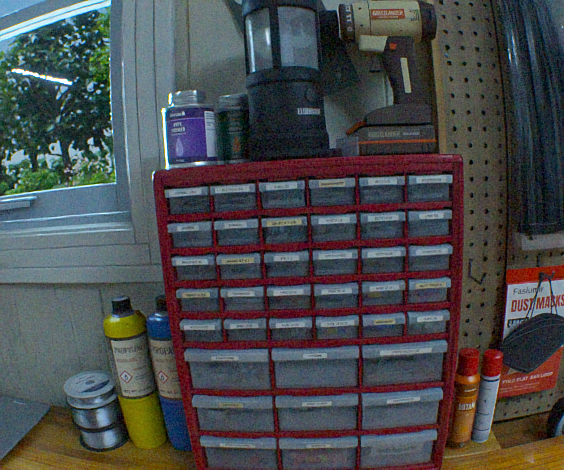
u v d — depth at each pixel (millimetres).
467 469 542
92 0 690
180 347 542
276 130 490
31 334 750
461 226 481
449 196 492
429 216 480
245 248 511
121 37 630
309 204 497
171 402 630
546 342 605
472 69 574
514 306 616
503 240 618
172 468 605
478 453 576
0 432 622
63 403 776
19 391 785
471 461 558
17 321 748
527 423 666
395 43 527
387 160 474
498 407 672
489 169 600
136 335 622
